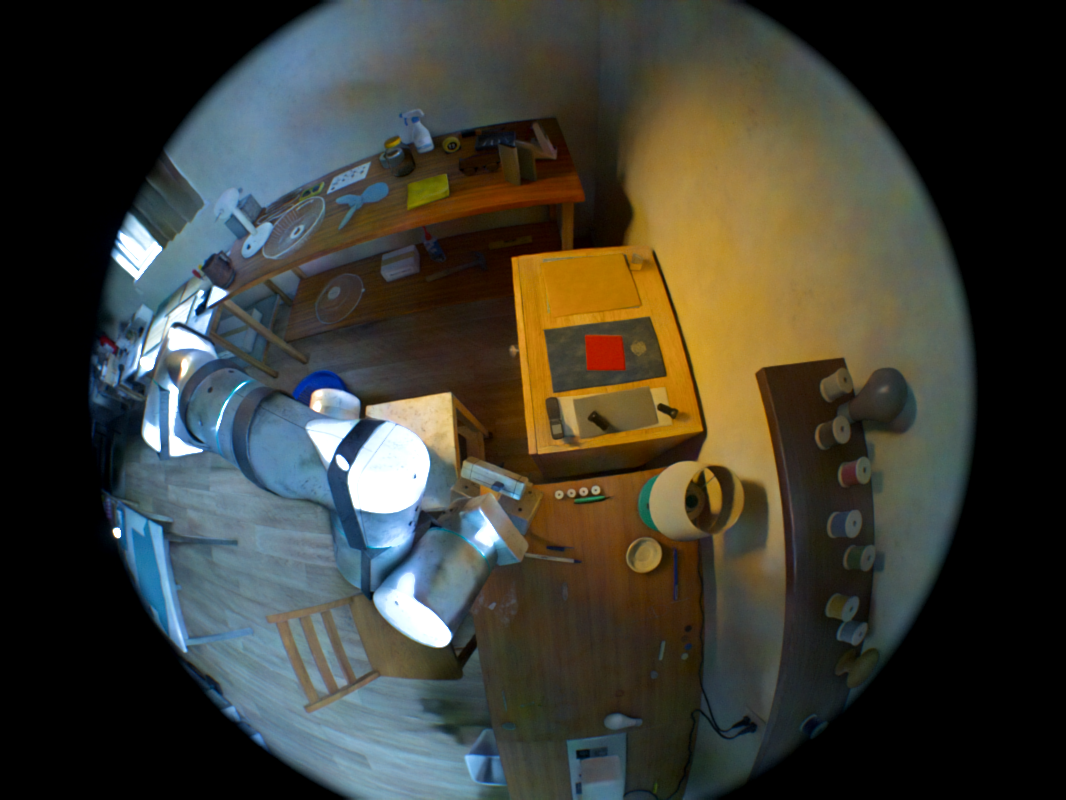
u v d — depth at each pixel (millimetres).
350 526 270
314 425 279
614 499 802
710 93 399
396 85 892
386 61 756
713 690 602
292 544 1521
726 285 606
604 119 1114
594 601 723
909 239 142
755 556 546
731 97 348
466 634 1338
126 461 1872
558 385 853
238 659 1191
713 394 747
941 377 134
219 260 945
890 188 139
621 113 904
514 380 1730
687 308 830
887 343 220
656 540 759
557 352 882
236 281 1057
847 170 197
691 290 784
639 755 519
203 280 1249
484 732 1084
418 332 1873
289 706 1091
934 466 141
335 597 1415
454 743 1082
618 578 737
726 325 639
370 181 1128
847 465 253
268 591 1417
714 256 627
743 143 387
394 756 1011
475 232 1779
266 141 886
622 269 952
